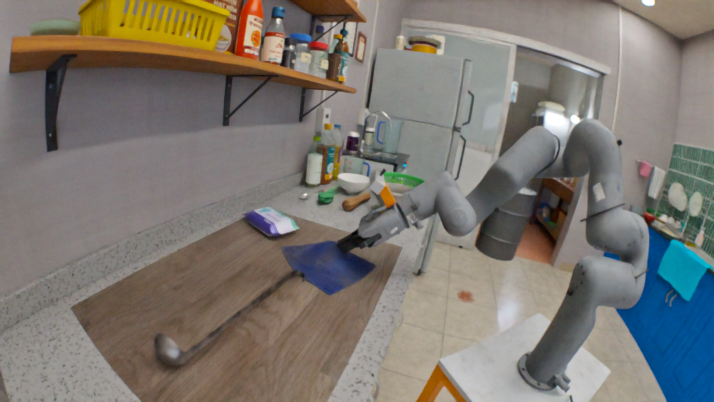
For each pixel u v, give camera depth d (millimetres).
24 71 184
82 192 372
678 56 1198
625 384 887
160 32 308
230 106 737
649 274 1320
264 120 910
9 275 208
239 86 746
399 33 2312
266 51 598
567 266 2337
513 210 2332
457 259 2442
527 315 1680
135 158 486
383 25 1830
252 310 466
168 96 527
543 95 4653
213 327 403
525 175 500
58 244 324
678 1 732
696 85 1039
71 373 203
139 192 515
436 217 1907
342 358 395
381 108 1838
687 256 896
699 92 1013
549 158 495
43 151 270
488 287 2025
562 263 2353
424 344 1413
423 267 2043
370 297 559
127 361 277
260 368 349
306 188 1212
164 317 389
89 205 392
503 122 2185
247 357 363
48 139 273
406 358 1305
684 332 728
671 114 1449
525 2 1839
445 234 2710
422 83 1694
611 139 384
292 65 689
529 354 509
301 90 1079
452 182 554
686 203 1280
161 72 486
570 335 383
